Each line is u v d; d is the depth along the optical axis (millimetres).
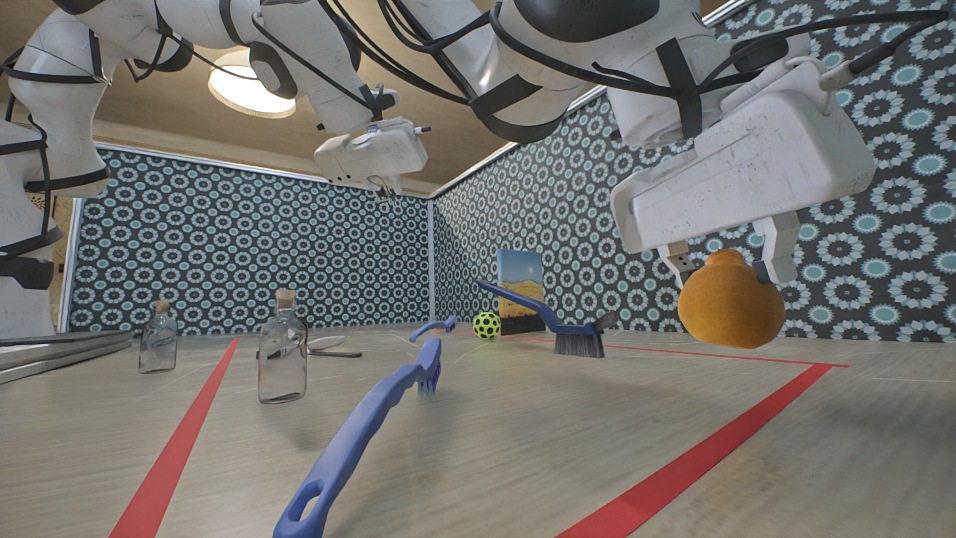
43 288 560
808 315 541
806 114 177
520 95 287
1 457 178
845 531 105
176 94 2790
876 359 353
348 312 1464
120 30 558
